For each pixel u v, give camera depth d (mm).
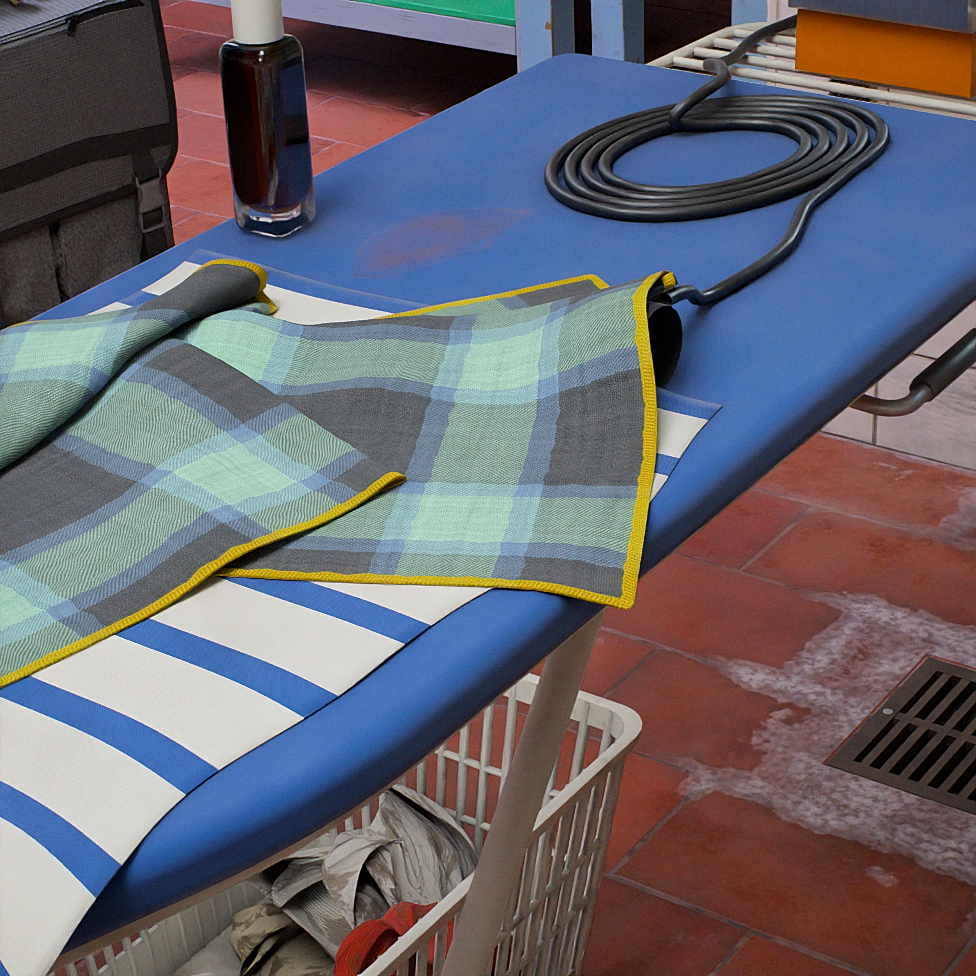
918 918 2009
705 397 934
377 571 819
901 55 1300
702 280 1037
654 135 1198
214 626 794
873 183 1132
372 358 961
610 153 1168
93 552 840
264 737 733
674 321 943
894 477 2713
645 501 855
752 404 927
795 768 2211
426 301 1030
